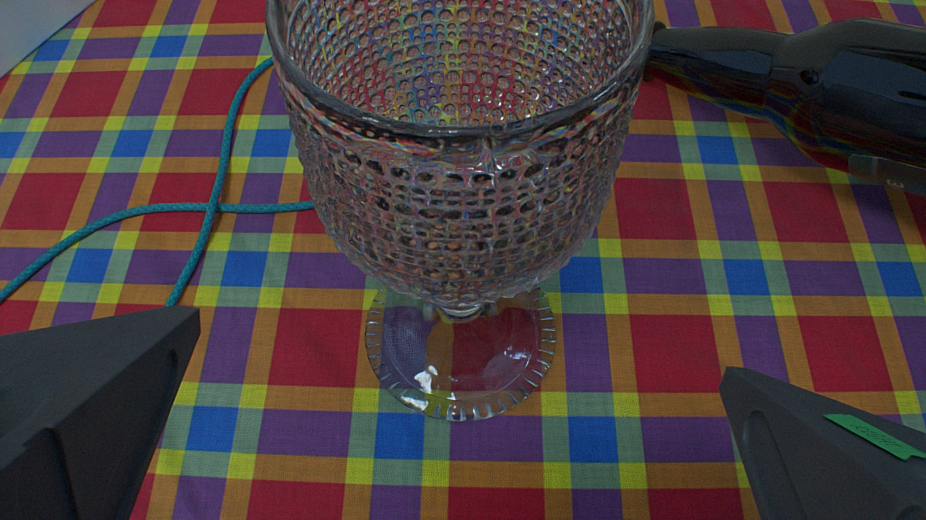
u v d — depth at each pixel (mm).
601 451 265
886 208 324
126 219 326
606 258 311
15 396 73
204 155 346
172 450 266
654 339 289
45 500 66
